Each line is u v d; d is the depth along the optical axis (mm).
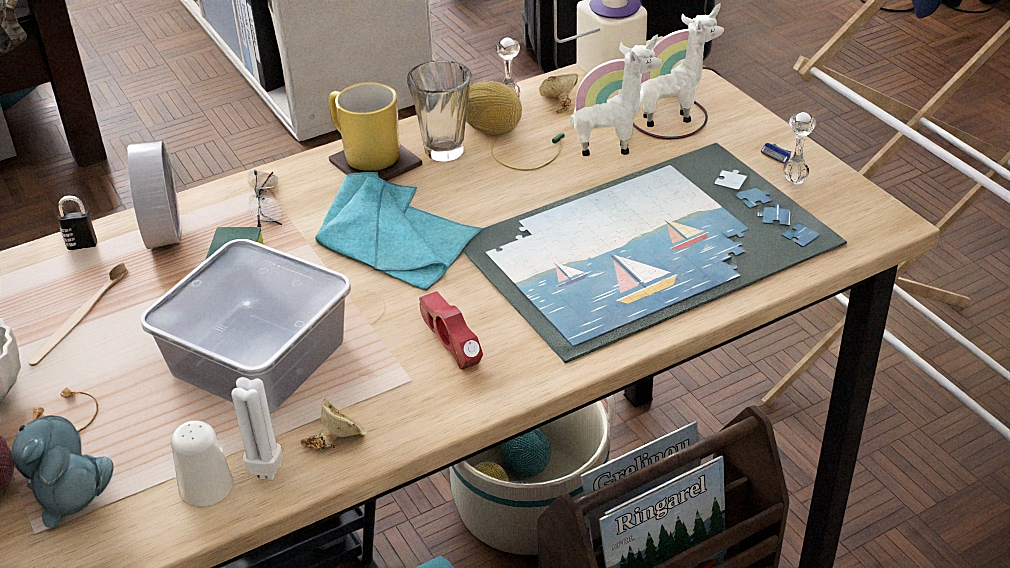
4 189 3046
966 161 2996
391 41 3115
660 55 1734
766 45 3460
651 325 1458
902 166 2988
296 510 1266
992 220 2813
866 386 1766
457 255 1572
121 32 3656
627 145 1753
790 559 2107
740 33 3518
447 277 1544
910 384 2419
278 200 1683
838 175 1683
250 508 1268
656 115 1815
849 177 1679
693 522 1890
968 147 2054
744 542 2017
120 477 1304
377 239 1591
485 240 1591
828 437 1848
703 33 1707
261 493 1283
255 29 3165
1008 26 2115
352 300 1516
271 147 3146
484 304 1502
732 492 1928
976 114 3156
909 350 1946
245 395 1213
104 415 1376
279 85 3292
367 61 3112
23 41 2818
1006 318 2556
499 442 1430
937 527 2147
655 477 1784
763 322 1496
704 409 2388
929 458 2270
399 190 1687
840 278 1528
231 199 1686
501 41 1788
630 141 1764
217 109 3298
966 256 2717
